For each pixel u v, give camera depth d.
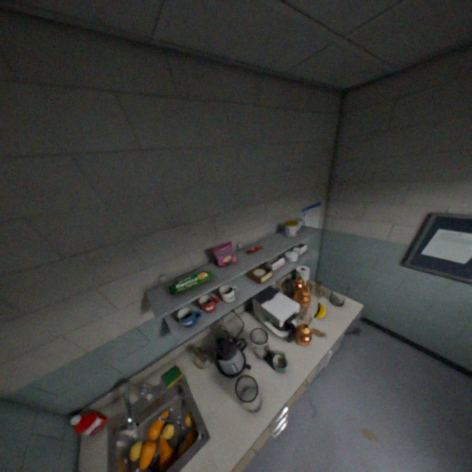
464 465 0.979
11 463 0.542
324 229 1.703
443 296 1.219
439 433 1.097
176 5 0.399
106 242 0.626
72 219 0.545
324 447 1.102
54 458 0.655
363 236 1.445
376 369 1.457
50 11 0.375
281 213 1.200
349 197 1.381
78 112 0.468
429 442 1.069
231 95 0.692
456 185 0.932
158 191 0.666
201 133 0.679
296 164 1.096
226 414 0.799
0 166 0.425
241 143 0.802
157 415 0.913
